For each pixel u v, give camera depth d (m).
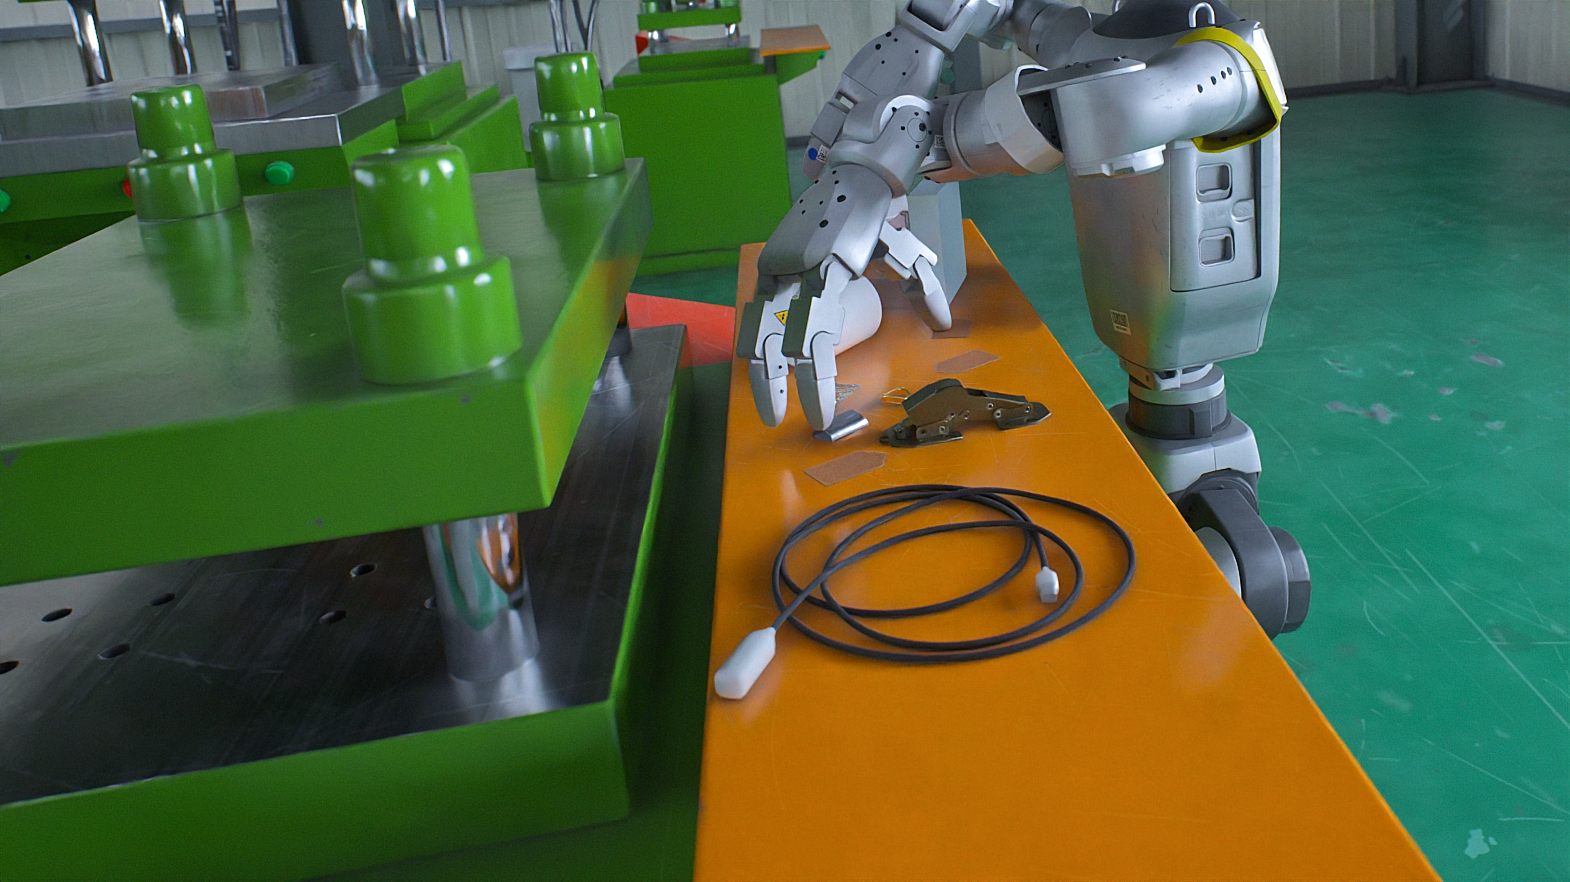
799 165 6.627
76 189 2.335
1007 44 1.355
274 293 0.698
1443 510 2.526
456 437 0.531
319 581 0.683
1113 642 0.576
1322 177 5.520
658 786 0.591
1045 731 0.517
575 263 0.718
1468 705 1.925
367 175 0.528
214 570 0.704
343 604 0.657
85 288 0.738
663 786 0.591
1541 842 1.642
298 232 0.850
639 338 1.058
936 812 0.475
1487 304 3.728
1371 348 3.438
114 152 2.320
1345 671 2.029
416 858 0.555
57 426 0.515
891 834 0.465
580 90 0.968
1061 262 4.479
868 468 0.775
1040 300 4.061
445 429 0.529
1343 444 2.857
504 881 0.538
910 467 0.774
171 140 0.917
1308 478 2.704
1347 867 0.434
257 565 0.706
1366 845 0.444
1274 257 1.053
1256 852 0.444
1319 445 2.861
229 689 0.587
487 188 0.959
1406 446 2.825
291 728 0.554
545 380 0.562
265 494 0.520
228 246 0.822
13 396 0.555
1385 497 2.596
